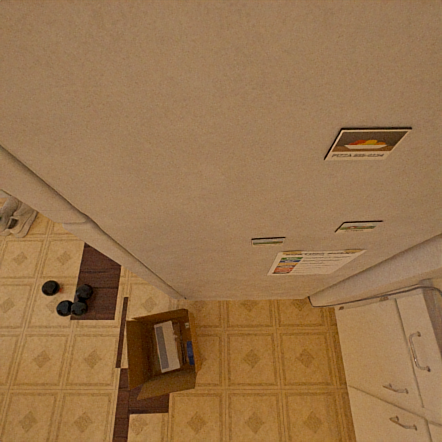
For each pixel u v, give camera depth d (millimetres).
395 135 263
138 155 295
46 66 195
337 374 1440
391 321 940
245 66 197
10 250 1780
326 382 1426
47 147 280
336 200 400
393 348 931
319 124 253
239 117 244
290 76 205
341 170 326
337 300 1232
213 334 1539
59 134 262
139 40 178
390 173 333
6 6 158
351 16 166
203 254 666
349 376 1278
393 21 169
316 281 1038
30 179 340
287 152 293
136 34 175
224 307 1597
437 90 218
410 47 184
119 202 400
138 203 403
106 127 254
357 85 213
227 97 223
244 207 420
